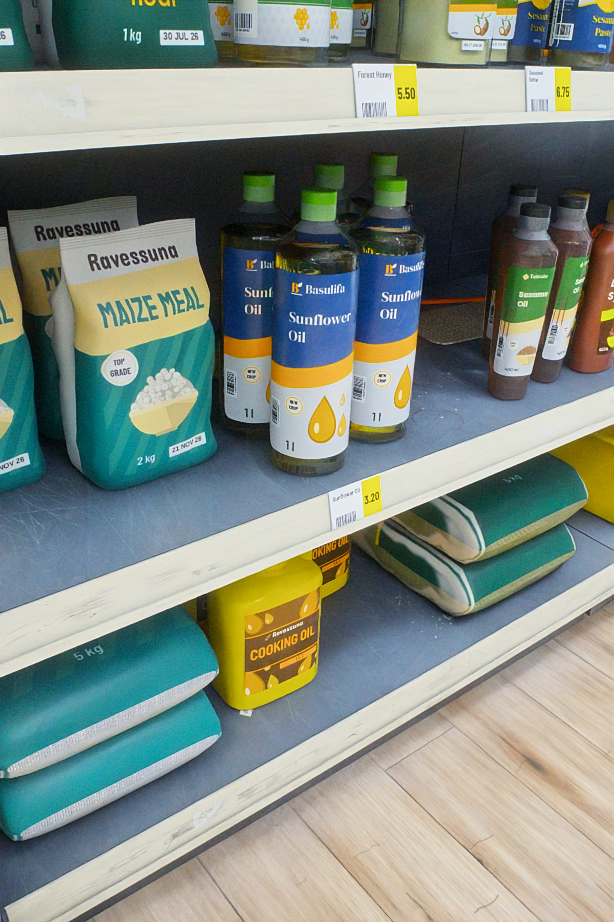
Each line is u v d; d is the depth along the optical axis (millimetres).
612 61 1134
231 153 1075
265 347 825
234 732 947
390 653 1075
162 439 779
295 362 756
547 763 1123
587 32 812
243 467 826
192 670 827
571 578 1235
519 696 1235
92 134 490
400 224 930
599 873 974
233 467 825
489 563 1119
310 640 983
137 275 730
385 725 1008
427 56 729
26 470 771
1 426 739
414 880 960
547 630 1175
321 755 949
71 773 791
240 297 802
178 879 949
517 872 973
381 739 1120
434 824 1030
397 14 869
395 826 1026
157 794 866
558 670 1288
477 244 1448
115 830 824
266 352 828
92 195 983
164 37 540
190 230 762
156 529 722
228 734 944
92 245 704
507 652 1134
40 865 785
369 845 1000
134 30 522
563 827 1031
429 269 1398
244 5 598
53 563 672
